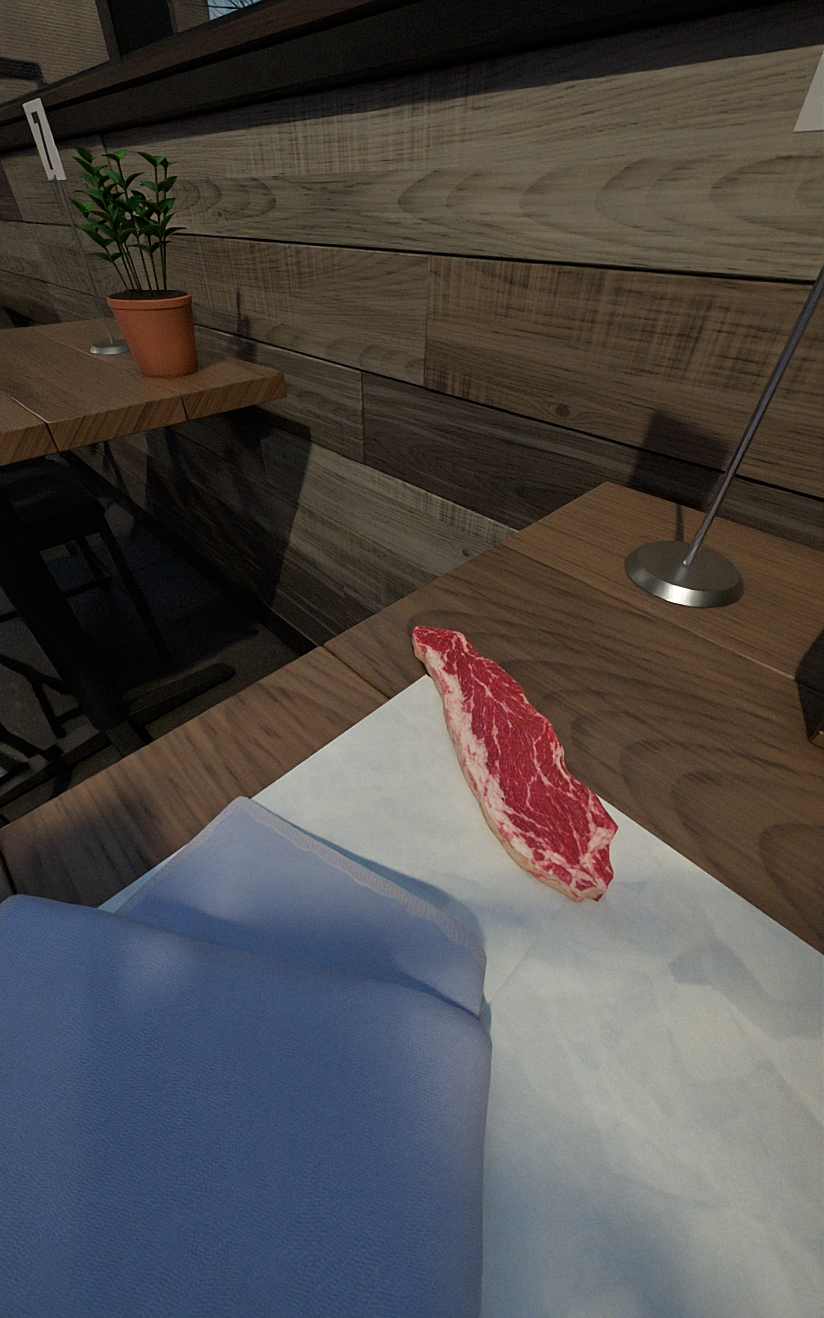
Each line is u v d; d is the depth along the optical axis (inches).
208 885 6.34
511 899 6.40
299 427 32.80
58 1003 4.59
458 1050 4.43
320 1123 3.96
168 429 49.60
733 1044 5.30
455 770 7.85
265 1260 3.50
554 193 16.31
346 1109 4.01
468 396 22.19
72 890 6.47
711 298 14.56
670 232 14.66
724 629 10.57
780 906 6.38
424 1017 4.54
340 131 20.80
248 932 5.81
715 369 15.28
